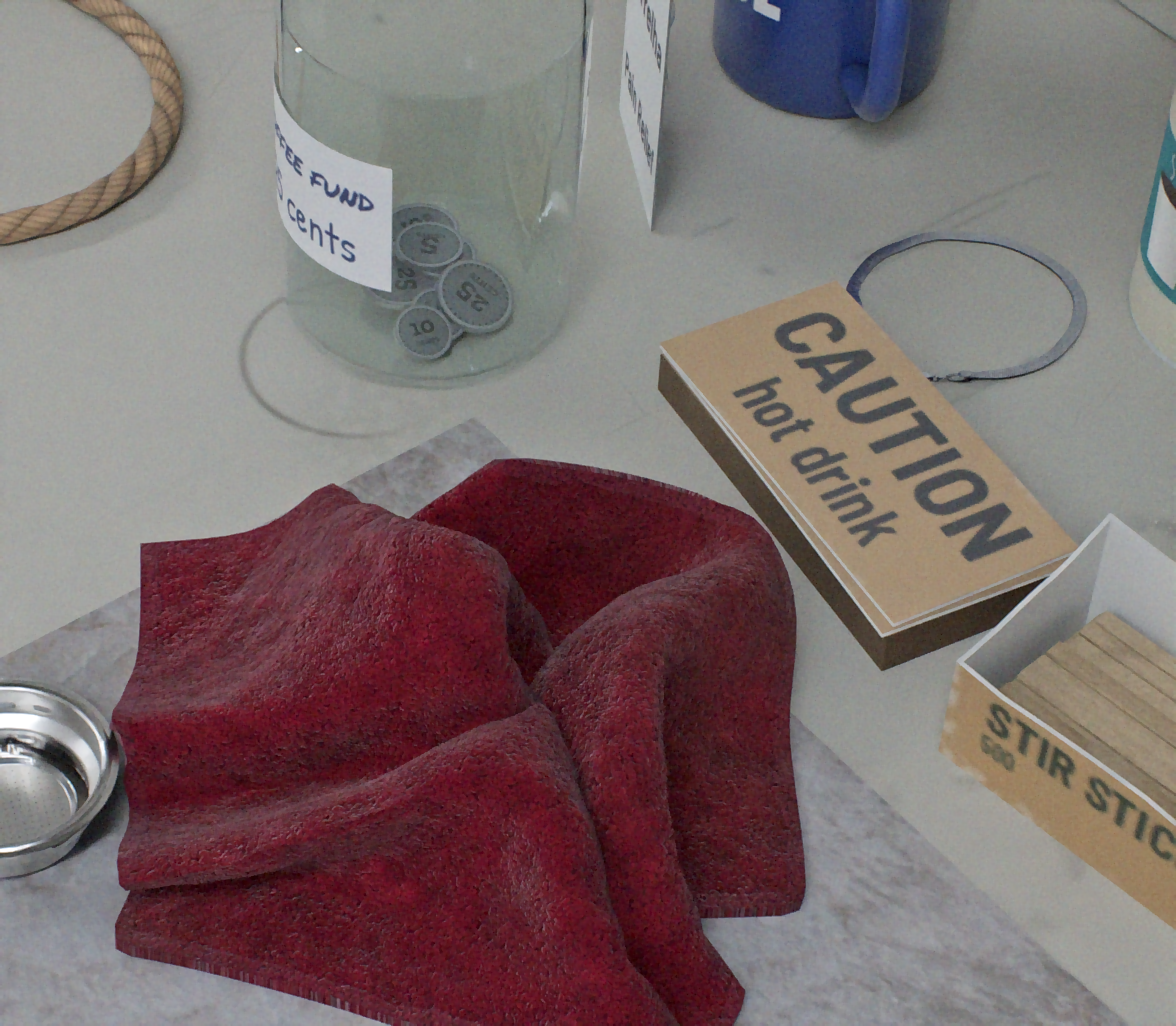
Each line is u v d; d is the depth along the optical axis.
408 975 0.770
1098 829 0.801
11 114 1.008
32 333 0.936
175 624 0.849
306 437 0.910
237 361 0.931
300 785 0.801
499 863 0.769
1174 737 0.812
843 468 0.883
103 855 0.799
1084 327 0.957
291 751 0.795
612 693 0.792
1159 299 0.936
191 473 0.898
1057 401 0.933
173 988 0.771
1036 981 0.783
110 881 0.793
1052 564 0.864
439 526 0.793
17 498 0.888
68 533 0.880
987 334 0.953
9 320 0.940
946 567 0.858
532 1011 0.757
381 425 0.915
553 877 0.757
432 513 0.847
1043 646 0.846
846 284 0.966
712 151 1.009
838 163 1.007
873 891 0.801
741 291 0.962
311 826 0.764
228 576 0.860
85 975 0.773
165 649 0.842
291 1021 0.766
